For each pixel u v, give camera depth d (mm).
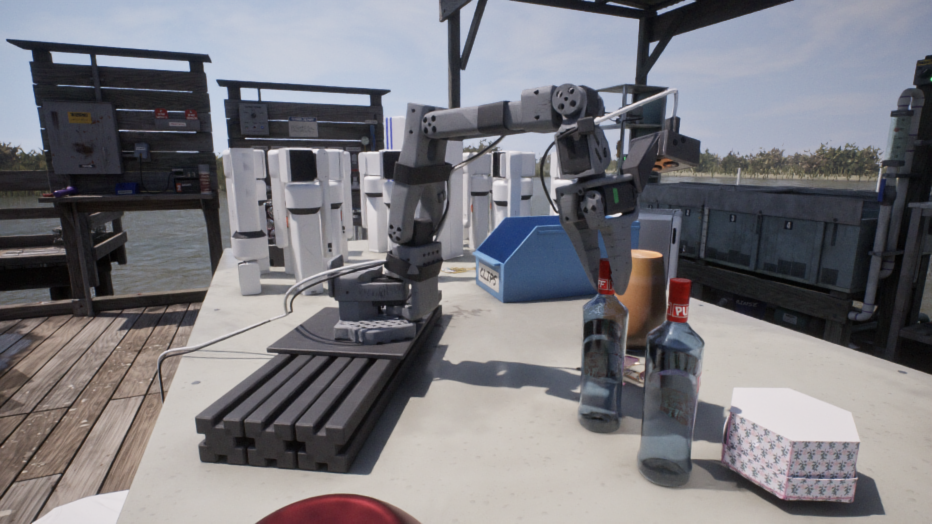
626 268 403
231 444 385
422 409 476
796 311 3007
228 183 963
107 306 3588
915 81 2441
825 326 2763
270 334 679
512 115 422
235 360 591
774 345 644
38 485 1669
